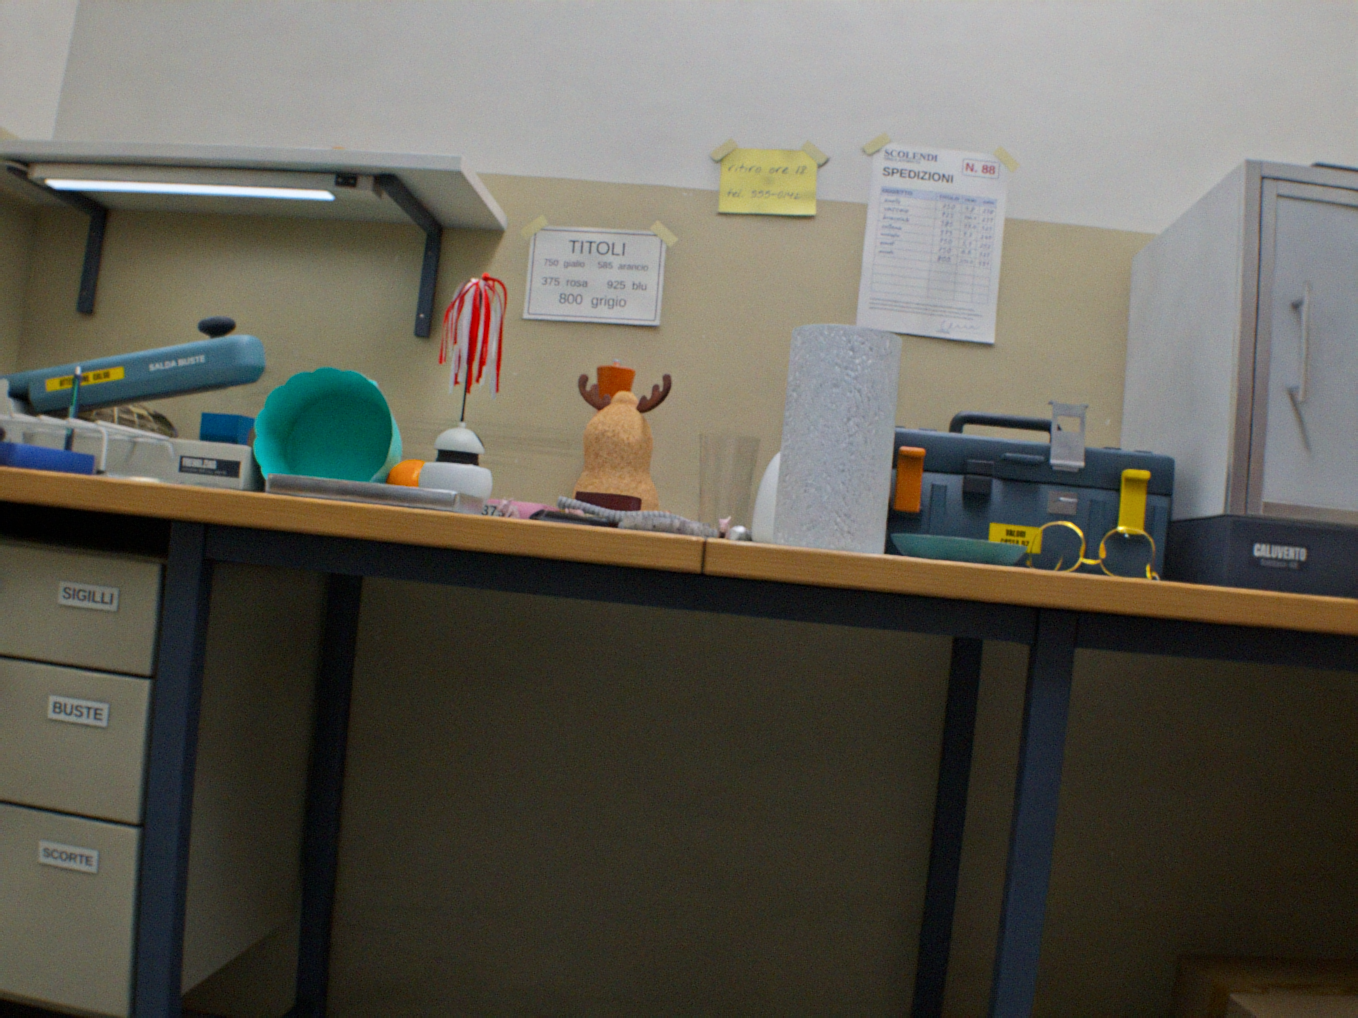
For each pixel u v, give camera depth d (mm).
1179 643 1247
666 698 1862
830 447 1258
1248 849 1800
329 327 1921
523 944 1854
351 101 1939
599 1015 1842
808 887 1835
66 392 1618
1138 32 1874
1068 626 1250
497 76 1927
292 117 1944
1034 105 1877
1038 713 1247
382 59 1940
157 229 1947
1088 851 1814
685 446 1880
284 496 1254
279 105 1946
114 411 1723
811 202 1887
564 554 1232
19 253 1922
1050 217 1867
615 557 1229
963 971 1815
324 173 1664
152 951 1286
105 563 1311
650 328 1892
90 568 1312
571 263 1903
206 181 1674
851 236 1882
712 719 1856
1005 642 1838
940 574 1211
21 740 1306
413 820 1874
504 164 1919
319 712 1825
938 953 1756
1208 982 1485
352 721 1887
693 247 1895
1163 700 1819
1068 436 1445
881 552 1288
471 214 1829
